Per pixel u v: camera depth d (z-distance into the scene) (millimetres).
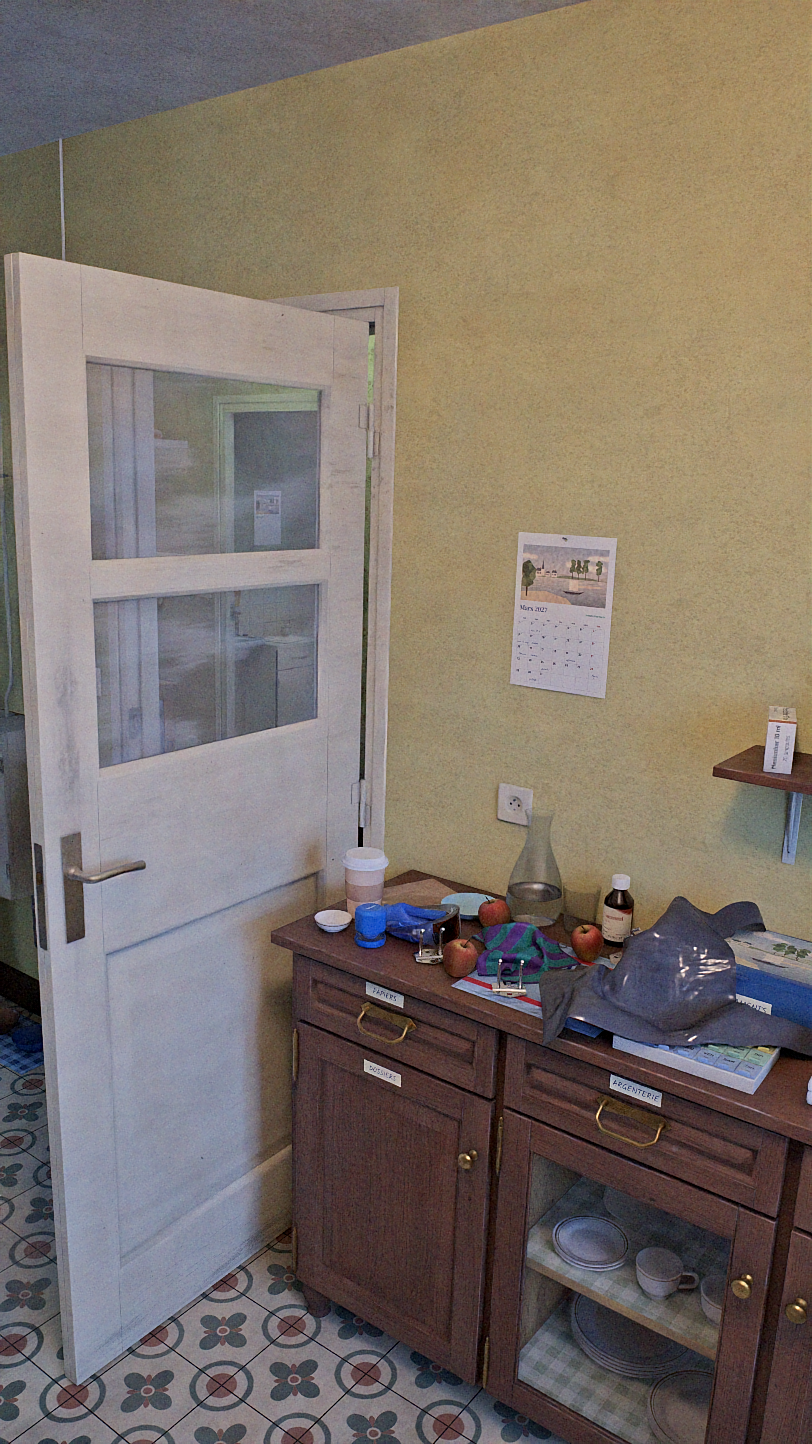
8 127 2622
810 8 1633
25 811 3096
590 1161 1709
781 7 1657
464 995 1814
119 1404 2015
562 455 2018
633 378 1909
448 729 2284
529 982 1862
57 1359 2114
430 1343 1999
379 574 2317
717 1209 1585
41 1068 3161
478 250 2052
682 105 1776
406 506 2254
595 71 1855
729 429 1822
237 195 2391
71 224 2743
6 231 2908
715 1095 1535
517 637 2139
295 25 1982
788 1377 1558
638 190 1846
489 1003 1788
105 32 2032
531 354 2022
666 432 1889
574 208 1921
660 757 2000
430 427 2185
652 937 1755
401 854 2421
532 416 2042
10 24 1999
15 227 2882
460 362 2118
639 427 1918
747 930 1856
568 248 1941
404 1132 1949
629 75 1820
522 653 2137
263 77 2254
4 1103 2978
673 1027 1660
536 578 2092
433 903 2200
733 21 1704
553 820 2164
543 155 1940
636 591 1974
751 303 1764
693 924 1782
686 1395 1906
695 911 1836
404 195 2130
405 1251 1999
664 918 1786
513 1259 1841
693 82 1758
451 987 1841
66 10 1934
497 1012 1759
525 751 2177
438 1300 1972
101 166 2641
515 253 2006
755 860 1921
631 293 1885
